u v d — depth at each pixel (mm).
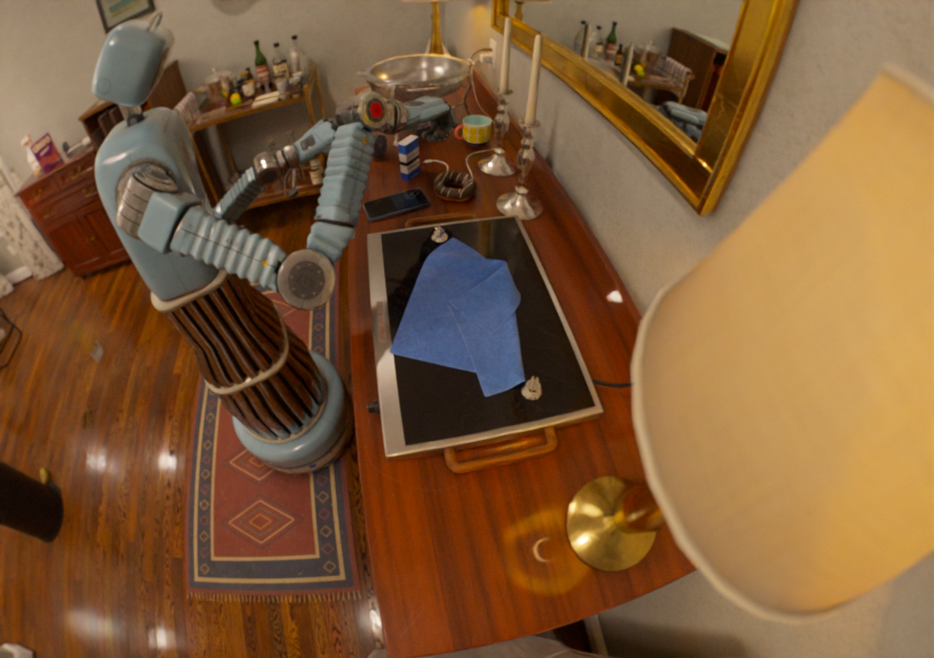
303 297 550
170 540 1162
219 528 1222
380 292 691
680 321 178
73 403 1474
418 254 744
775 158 307
